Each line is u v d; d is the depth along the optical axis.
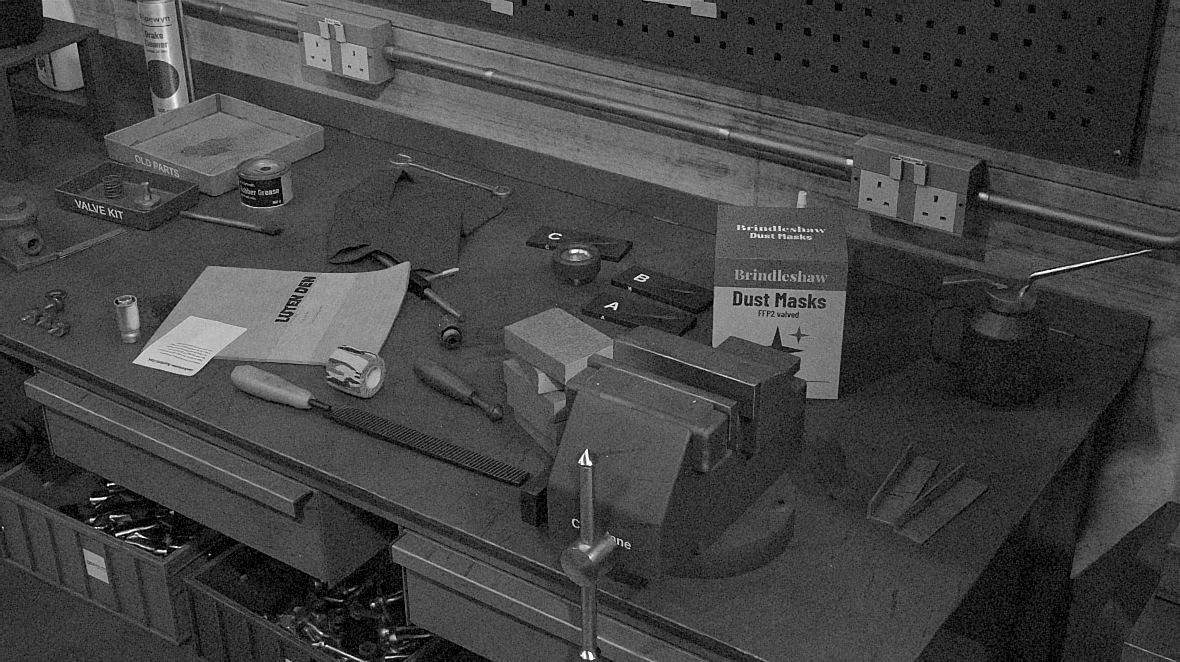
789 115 1.972
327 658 2.206
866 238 1.986
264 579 2.494
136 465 1.895
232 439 1.758
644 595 1.459
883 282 1.988
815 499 1.588
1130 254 1.657
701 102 2.043
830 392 1.744
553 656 1.595
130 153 2.296
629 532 1.371
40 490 2.665
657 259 2.046
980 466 1.636
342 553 1.772
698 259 2.046
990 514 1.564
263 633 2.295
